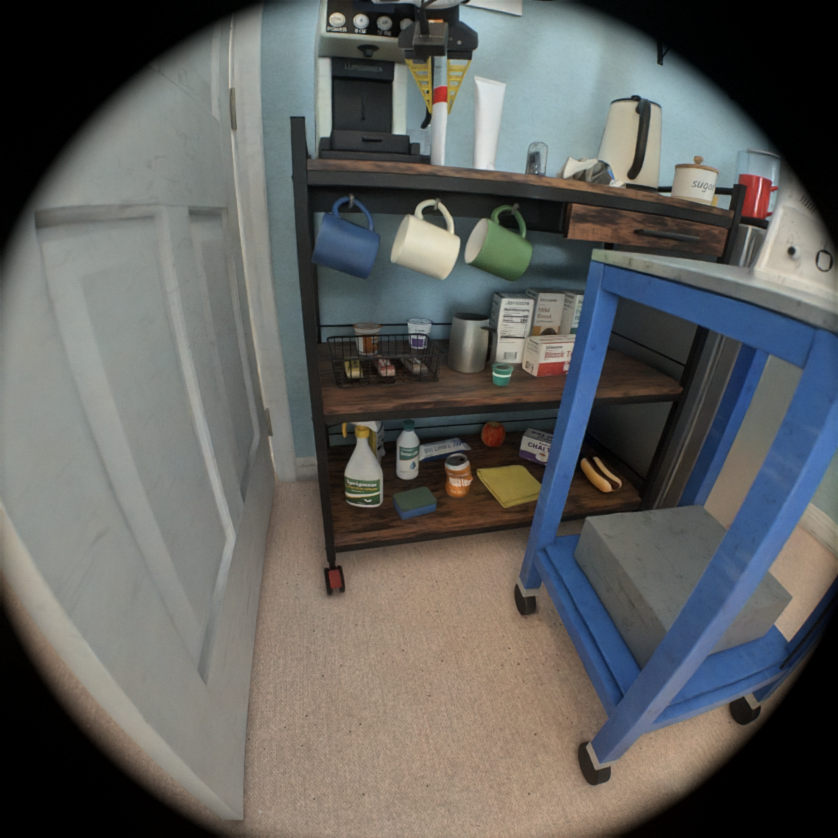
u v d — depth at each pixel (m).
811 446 0.259
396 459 1.076
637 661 0.550
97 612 0.274
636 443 1.115
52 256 0.254
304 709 0.674
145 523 0.391
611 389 0.845
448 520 0.942
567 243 1.115
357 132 0.570
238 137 0.817
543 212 0.710
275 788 0.552
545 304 1.011
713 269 0.409
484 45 0.829
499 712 0.684
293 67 0.778
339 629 0.827
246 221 0.907
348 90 0.618
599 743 0.534
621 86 0.926
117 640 0.295
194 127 0.553
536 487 1.047
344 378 0.836
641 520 0.693
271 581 0.928
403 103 0.647
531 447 1.166
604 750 0.519
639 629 0.550
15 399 0.207
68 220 0.271
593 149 0.999
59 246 0.264
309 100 0.820
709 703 0.497
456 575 0.971
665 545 0.637
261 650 0.770
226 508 0.688
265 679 0.717
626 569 0.590
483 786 0.574
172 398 0.483
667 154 1.041
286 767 0.584
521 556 1.034
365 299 1.070
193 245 0.598
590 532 0.686
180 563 0.463
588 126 0.967
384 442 1.250
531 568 0.799
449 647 0.801
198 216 0.632
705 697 0.506
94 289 0.309
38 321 0.230
